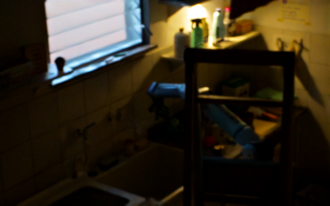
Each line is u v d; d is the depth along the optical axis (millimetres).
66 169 3666
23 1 3209
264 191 3295
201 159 3220
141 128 4136
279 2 4479
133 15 4009
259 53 2846
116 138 3960
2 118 3236
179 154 4035
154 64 4117
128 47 3969
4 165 3303
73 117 3631
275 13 4521
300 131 4671
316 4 4323
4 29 3150
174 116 4358
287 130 2881
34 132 3422
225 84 4673
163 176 4170
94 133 3794
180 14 4243
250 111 4490
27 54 3168
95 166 3856
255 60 2849
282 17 4497
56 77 3203
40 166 3503
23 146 3380
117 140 3971
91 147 3796
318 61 4428
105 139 3881
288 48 4534
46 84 3433
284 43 4541
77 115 3653
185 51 2910
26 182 3444
